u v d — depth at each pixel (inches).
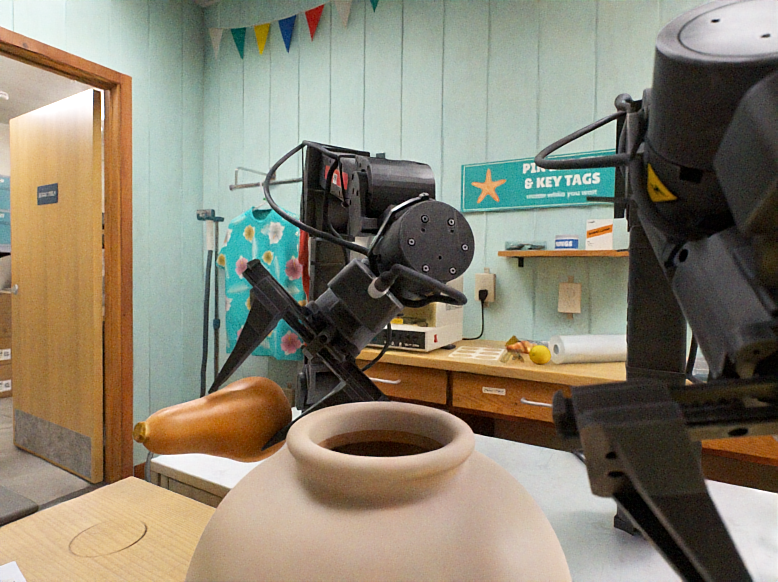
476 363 55.97
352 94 88.34
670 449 5.30
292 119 95.79
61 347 100.94
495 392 55.21
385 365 62.68
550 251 65.99
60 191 99.95
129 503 21.59
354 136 88.29
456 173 78.25
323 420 11.21
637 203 7.94
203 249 110.04
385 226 14.24
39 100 147.62
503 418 55.56
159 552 17.89
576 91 68.71
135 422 96.49
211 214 94.51
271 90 98.51
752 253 6.44
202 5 107.59
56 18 81.86
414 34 81.66
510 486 9.92
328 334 13.91
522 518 9.02
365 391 14.72
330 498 8.62
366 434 12.04
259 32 98.24
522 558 8.18
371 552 7.56
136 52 94.70
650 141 7.72
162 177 100.46
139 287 96.52
